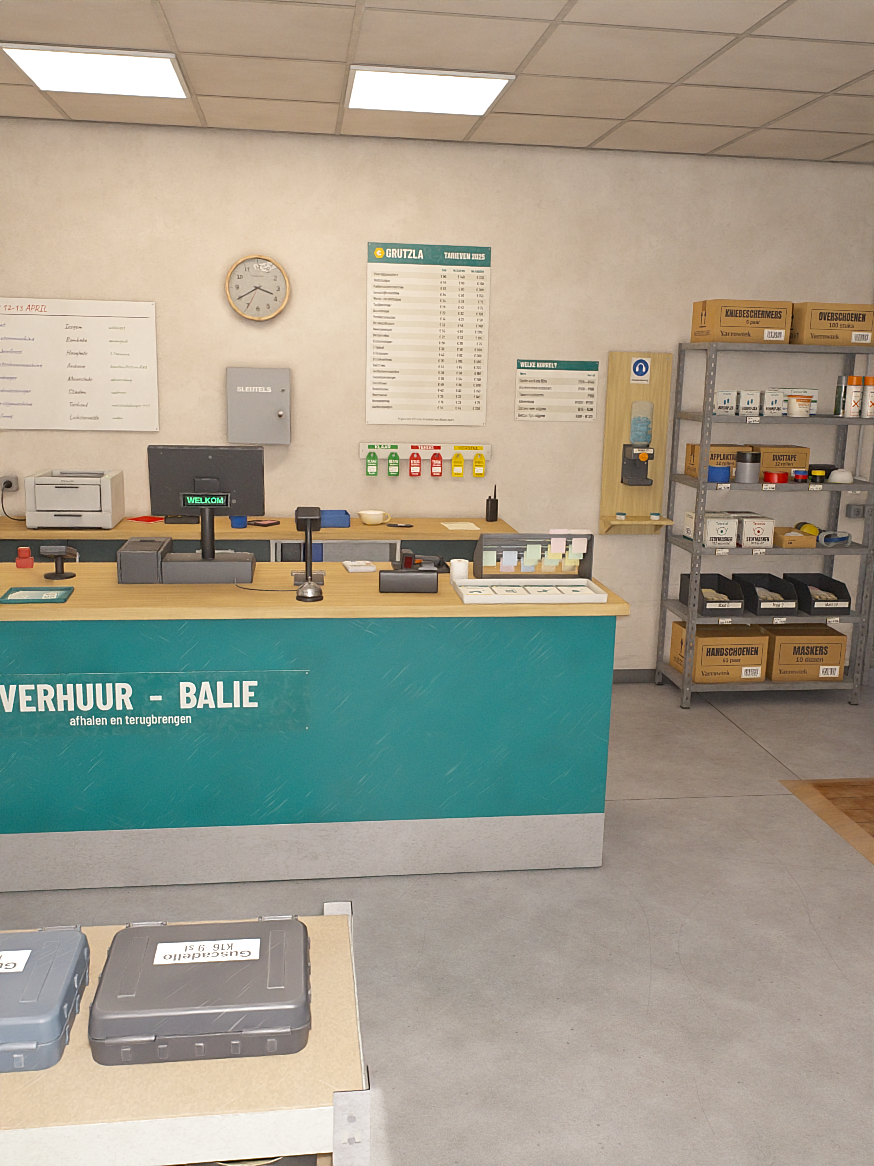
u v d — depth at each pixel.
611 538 5.436
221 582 3.406
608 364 5.233
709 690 5.224
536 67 3.653
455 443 5.222
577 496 5.364
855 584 5.677
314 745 3.325
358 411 5.124
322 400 5.090
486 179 4.974
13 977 1.365
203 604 3.116
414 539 4.844
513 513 5.338
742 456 5.033
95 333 4.874
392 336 5.065
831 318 4.969
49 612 3.027
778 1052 2.613
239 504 3.443
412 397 5.140
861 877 3.528
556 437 5.284
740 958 3.025
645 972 2.943
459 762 3.404
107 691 3.195
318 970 1.528
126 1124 1.221
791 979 2.927
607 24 3.173
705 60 3.522
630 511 5.399
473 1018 2.718
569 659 3.379
